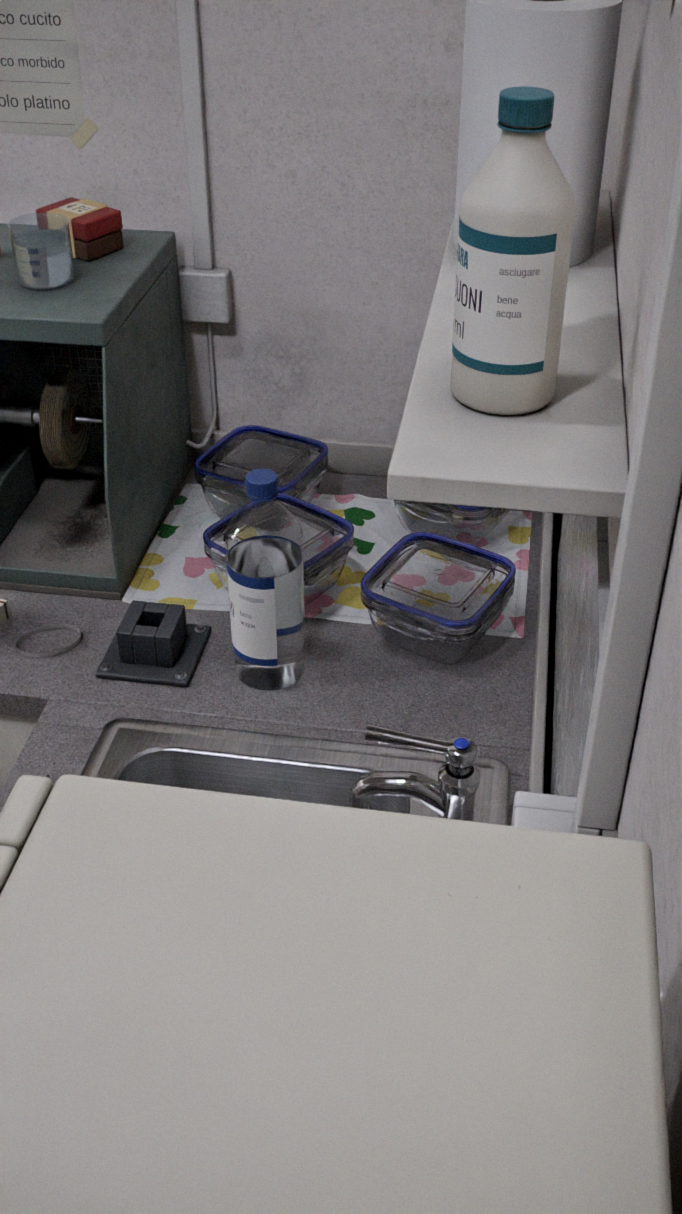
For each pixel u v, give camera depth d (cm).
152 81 149.4
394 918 33.4
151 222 160.2
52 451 149.0
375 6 140.3
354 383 169.2
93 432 171.3
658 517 52.8
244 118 150.3
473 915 33.5
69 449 151.5
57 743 128.9
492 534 161.4
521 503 75.0
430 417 81.2
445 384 85.3
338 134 149.6
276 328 166.2
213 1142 28.1
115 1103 28.9
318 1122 28.5
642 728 58.1
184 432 171.0
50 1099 29.0
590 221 102.8
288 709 133.2
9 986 31.7
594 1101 28.9
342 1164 27.7
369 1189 27.2
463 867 34.9
